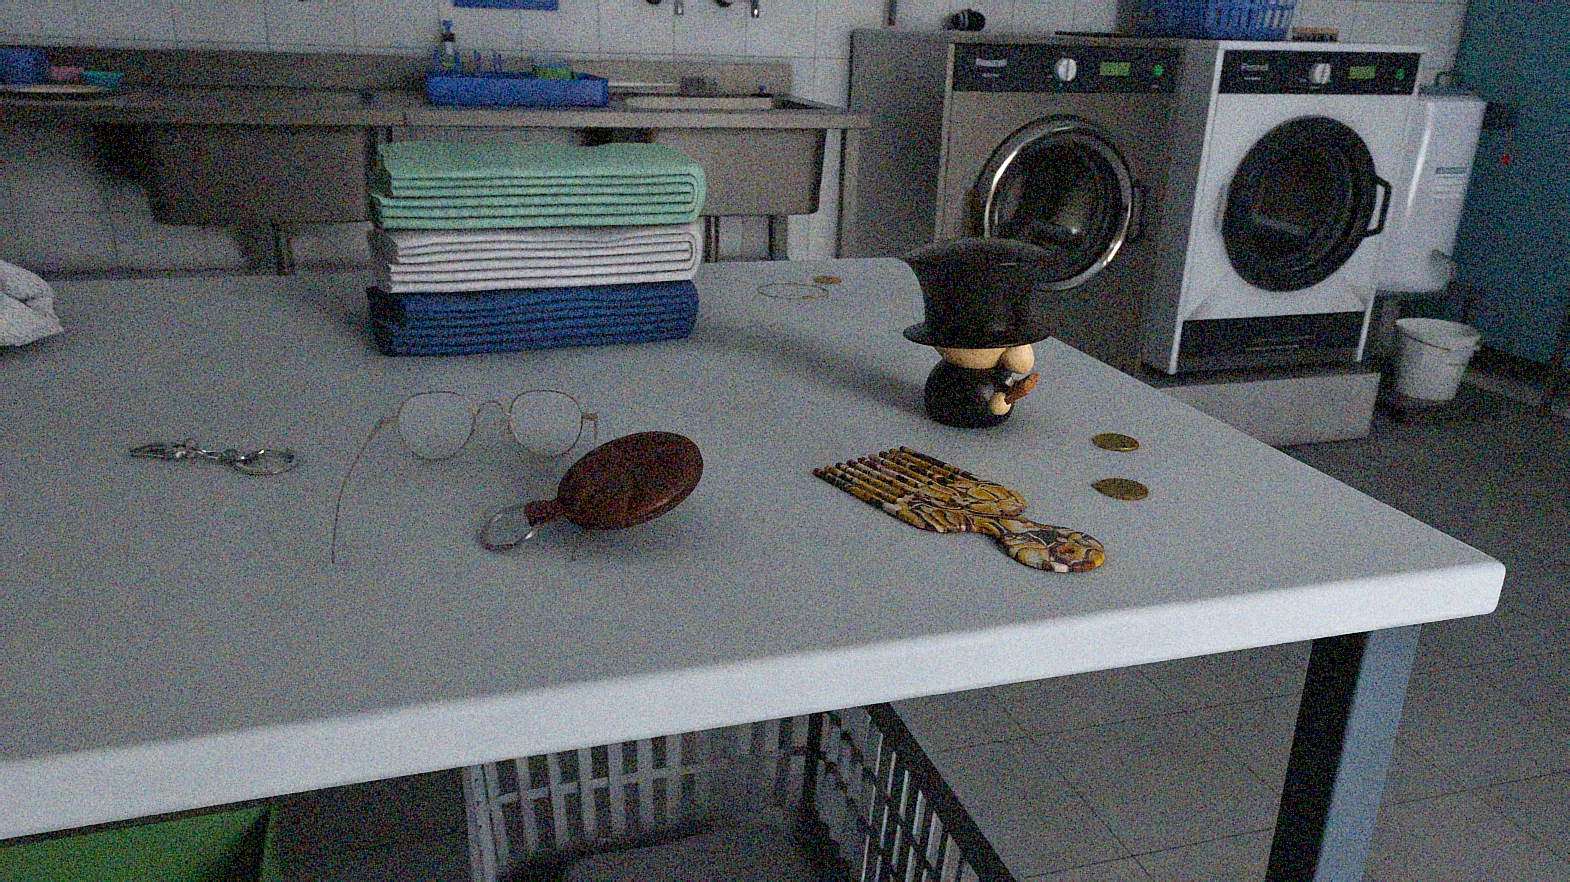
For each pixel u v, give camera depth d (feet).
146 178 8.001
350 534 1.903
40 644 1.557
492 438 2.345
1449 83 12.931
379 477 2.134
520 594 1.726
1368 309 10.912
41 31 8.916
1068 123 9.220
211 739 1.376
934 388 2.498
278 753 1.398
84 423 2.354
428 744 1.454
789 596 1.746
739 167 9.132
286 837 5.421
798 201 9.381
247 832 3.655
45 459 2.168
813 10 10.585
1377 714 2.071
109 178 9.364
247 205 8.190
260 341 2.954
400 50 9.682
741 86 10.562
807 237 11.281
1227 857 5.492
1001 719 6.506
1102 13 11.435
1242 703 6.745
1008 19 11.167
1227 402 10.572
